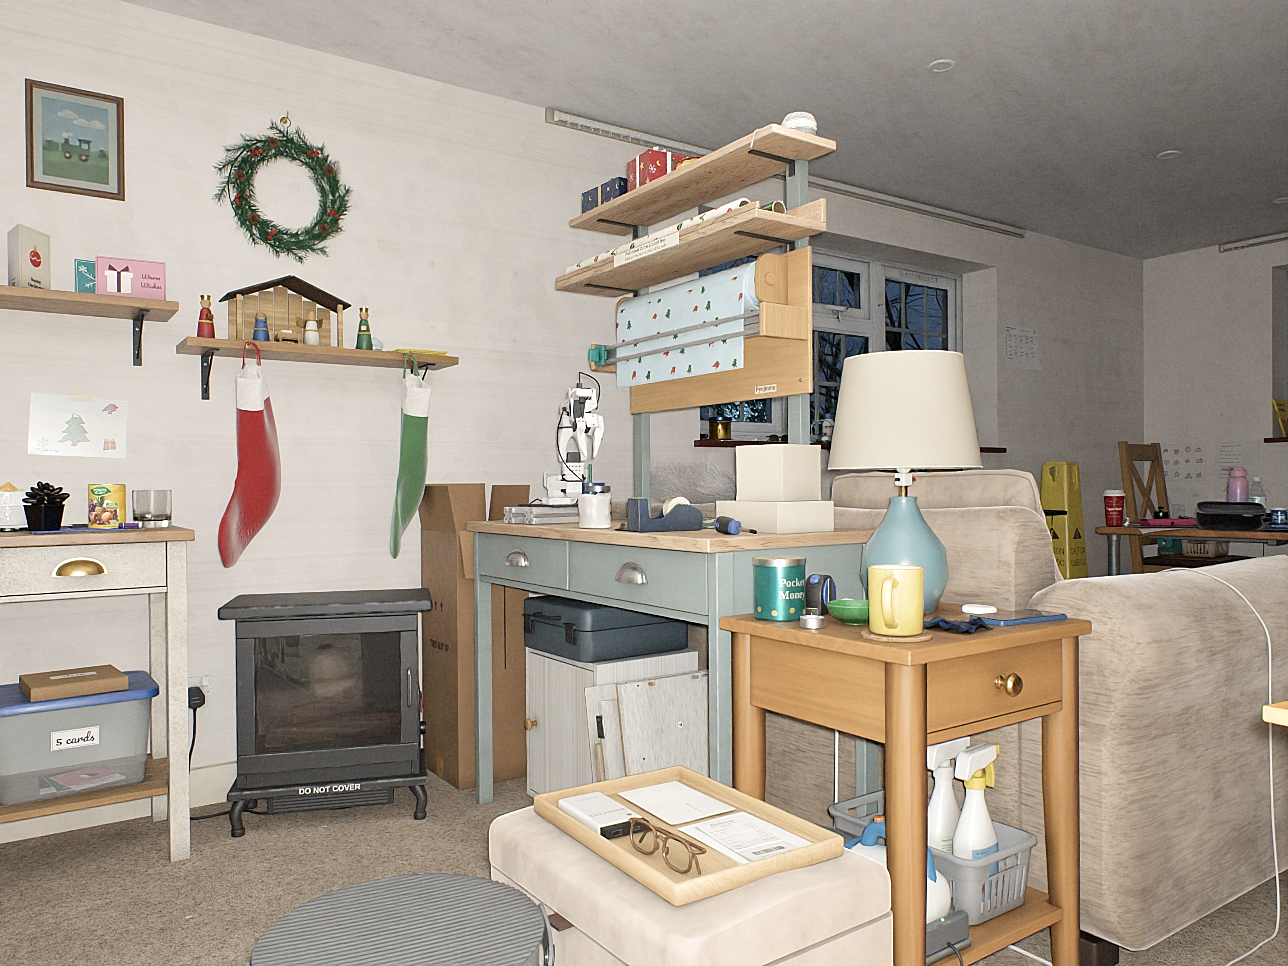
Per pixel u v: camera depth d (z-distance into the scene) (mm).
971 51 2667
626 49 2637
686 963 962
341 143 2668
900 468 1600
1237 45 2643
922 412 1494
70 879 1992
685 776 1436
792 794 2117
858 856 1170
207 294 2467
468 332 2893
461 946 1007
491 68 2750
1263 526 3622
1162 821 1558
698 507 2400
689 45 2616
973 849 1444
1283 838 1828
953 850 1468
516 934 1031
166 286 2411
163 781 2119
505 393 2965
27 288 2073
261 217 2544
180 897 1901
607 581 1901
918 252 4152
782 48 2639
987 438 4493
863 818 1681
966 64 2750
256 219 2471
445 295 2849
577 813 1263
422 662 2768
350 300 2683
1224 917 1777
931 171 3698
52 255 2269
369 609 2271
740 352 1963
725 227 1881
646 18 2462
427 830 2258
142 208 2380
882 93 2950
